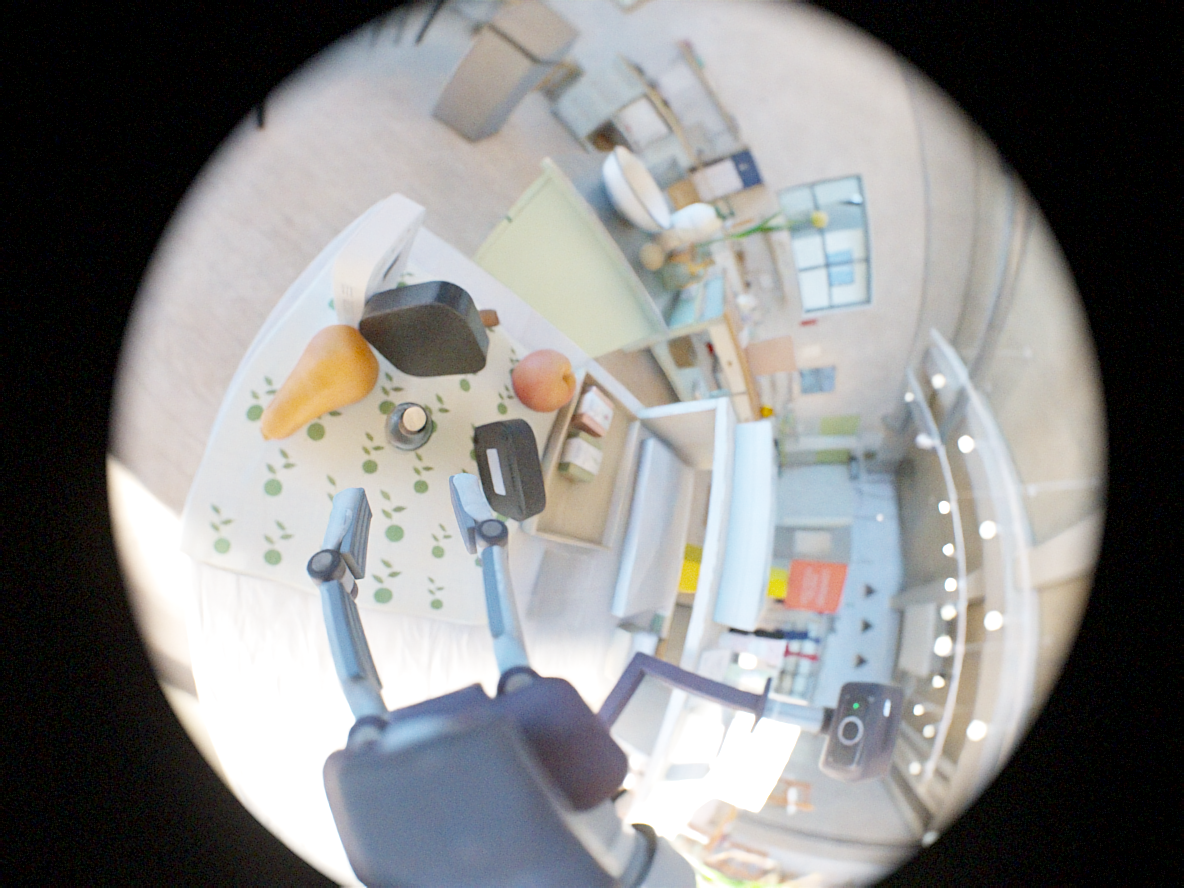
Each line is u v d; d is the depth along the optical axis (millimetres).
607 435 439
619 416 467
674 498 593
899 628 2433
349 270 92
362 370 133
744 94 682
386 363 185
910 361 2058
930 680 1095
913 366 2029
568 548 370
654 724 333
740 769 314
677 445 615
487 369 274
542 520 328
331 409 132
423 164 545
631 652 437
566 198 330
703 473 2996
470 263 243
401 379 198
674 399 2374
